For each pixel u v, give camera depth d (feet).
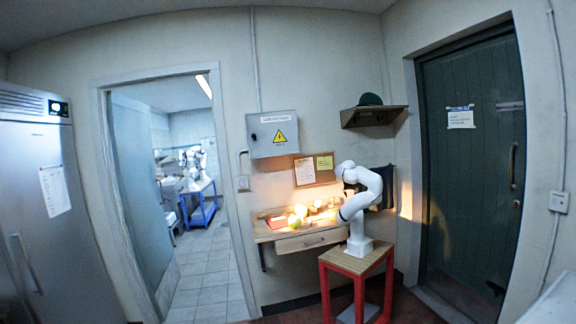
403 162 5.932
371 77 5.808
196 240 11.136
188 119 18.642
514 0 2.339
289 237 4.266
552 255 2.319
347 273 3.763
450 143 4.827
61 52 3.658
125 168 5.008
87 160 4.154
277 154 4.928
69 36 3.666
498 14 2.676
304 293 5.919
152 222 6.273
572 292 1.540
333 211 4.543
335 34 5.431
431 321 4.624
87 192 4.206
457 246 4.822
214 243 10.706
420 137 5.633
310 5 5.122
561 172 2.172
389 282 4.421
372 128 5.951
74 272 3.193
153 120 14.630
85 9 3.189
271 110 5.215
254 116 4.719
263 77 5.087
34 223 2.476
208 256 9.391
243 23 4.819
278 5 4.977
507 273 3.467
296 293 5.854
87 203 4.222
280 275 5.675
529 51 2.381
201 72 4.743
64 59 3.709
